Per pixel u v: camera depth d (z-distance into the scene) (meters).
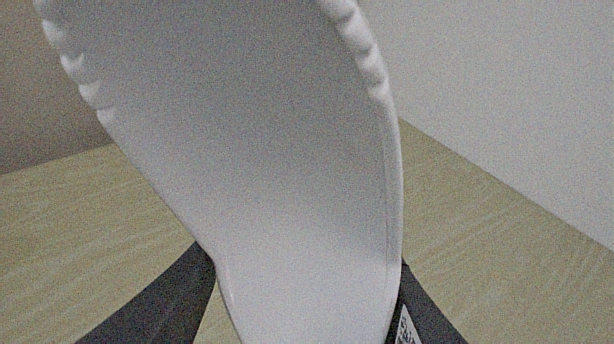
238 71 0.085
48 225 0.546
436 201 0.657
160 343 0.072
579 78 0.576
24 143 0.823
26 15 0.715
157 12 0.067
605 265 0.593
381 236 0.096
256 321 0.106
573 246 0.614
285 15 0.070
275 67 0.085
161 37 0.072
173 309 0.080
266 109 0.094
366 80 0.058
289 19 0.070
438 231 0.609
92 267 0.506
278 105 0.093
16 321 0.448
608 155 0.579
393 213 0.083
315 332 0.107
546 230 0.633
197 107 0.088
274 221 0.105
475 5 0.651
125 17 0.064
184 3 0.067
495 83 0.665
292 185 0.102
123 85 0.072
